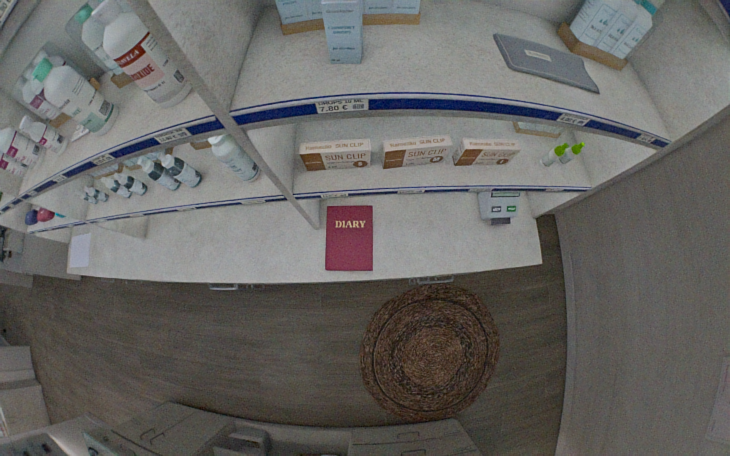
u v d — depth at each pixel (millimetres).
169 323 1624
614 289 1107
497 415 1422
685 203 580
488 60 261
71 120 286
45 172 262
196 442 976
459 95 247
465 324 1586
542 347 1521
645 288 853
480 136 546
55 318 1597
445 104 263
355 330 1608
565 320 1554
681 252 614
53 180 267
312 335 1605
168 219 861
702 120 151
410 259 806
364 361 1550
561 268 1646
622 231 1054
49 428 694
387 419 1459
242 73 264
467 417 1435
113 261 828
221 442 1135
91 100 205
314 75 257
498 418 1415
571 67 255
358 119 560
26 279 1588
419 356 1551
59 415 1258
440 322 1597
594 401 1078
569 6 250
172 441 907
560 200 656
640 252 908
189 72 178
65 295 1667
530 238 809
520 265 790
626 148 372
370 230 810
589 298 1339
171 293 1678
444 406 1460
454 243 814
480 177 522
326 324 1620
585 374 1246
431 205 844
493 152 469
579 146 445
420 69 256
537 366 1490
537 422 1375
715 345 309
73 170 267
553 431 1336
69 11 131
